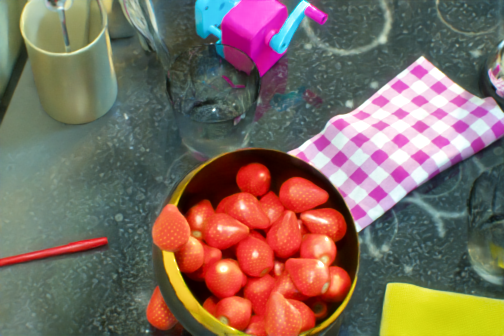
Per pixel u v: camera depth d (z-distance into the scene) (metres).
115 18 1.365
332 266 1.157
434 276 1.254
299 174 1.204
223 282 1.123
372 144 1.304
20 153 1.327
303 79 1.366
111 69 1.317
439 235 1.275
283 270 1.174
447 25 1.398
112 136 1.335
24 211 1.294
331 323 1.136
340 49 1.384
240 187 1.185
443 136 1.306
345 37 1.392
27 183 1.309
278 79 1.367
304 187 1.166
